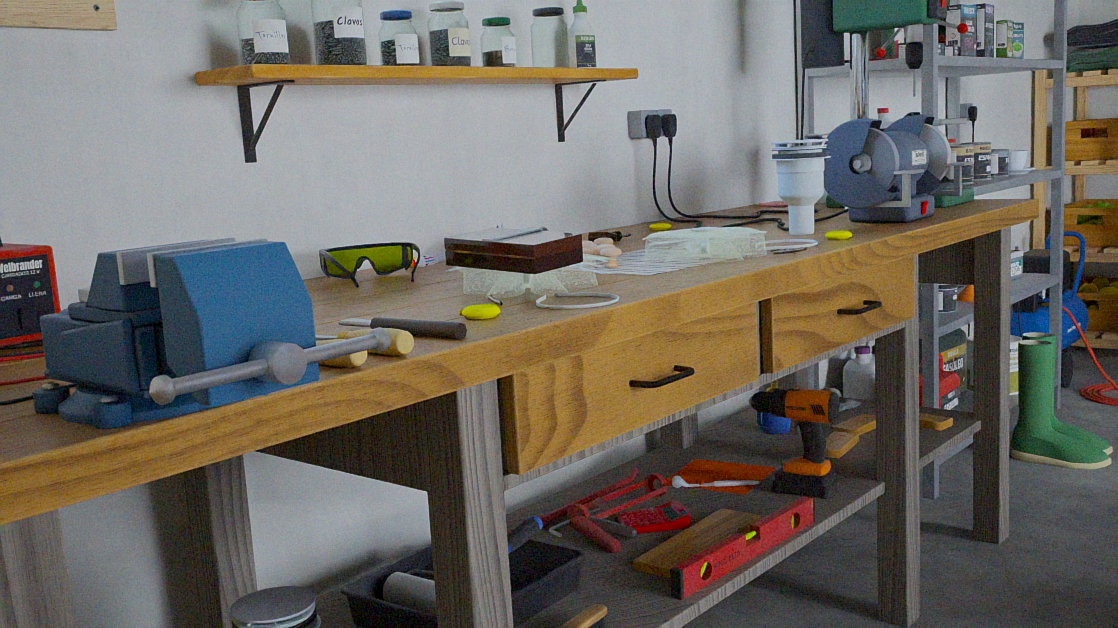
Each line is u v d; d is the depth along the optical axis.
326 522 2.051
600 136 2.600
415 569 1.941
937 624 2.436
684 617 1.822
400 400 1.181
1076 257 4.899
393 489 2.172
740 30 3.041
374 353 1.231
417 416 1.393
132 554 1.758
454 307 1.534
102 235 1.688
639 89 2.705
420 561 1.978
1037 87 4.884
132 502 1.753
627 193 2.694
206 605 1.778
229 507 1.749
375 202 2.092
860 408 3.018
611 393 1.512
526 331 1.329
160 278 0.895
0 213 1.571
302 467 2.001
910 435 2.368
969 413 2.906
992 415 2.815
